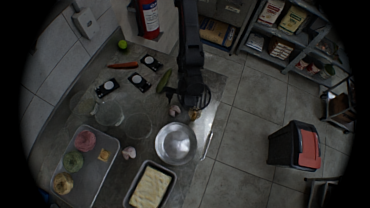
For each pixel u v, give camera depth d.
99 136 0.669
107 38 0.762
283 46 1.698
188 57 0.472
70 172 0.582
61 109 0.629
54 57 0.522
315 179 1.327
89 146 0.614
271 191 1.428
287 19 1.408
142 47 0.877
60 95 0.620
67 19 0.504
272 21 1.484
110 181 0.604
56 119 0.618
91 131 0.674
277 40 1.702
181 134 0.700
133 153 0.623
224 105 1.748
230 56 2.030
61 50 0.541
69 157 0.587
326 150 1.624
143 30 0.937
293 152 1.145
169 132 0.700
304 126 1.220
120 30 0.813
